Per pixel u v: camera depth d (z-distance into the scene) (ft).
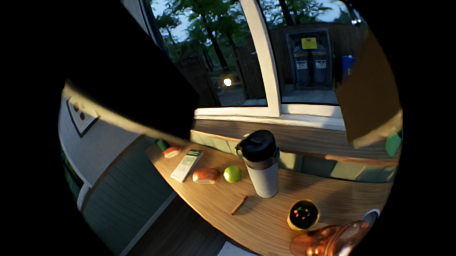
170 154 2.280
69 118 0.907
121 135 2.593
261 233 0.799
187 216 3.384
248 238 0.792
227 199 1.225
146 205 3.159
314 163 1.002
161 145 2.502
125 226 2.184
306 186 1.010
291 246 0.514
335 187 0.827
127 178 2.699
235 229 0.904
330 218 0.618
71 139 1.008
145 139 3.264
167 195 3.962
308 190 0.965
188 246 2.384
